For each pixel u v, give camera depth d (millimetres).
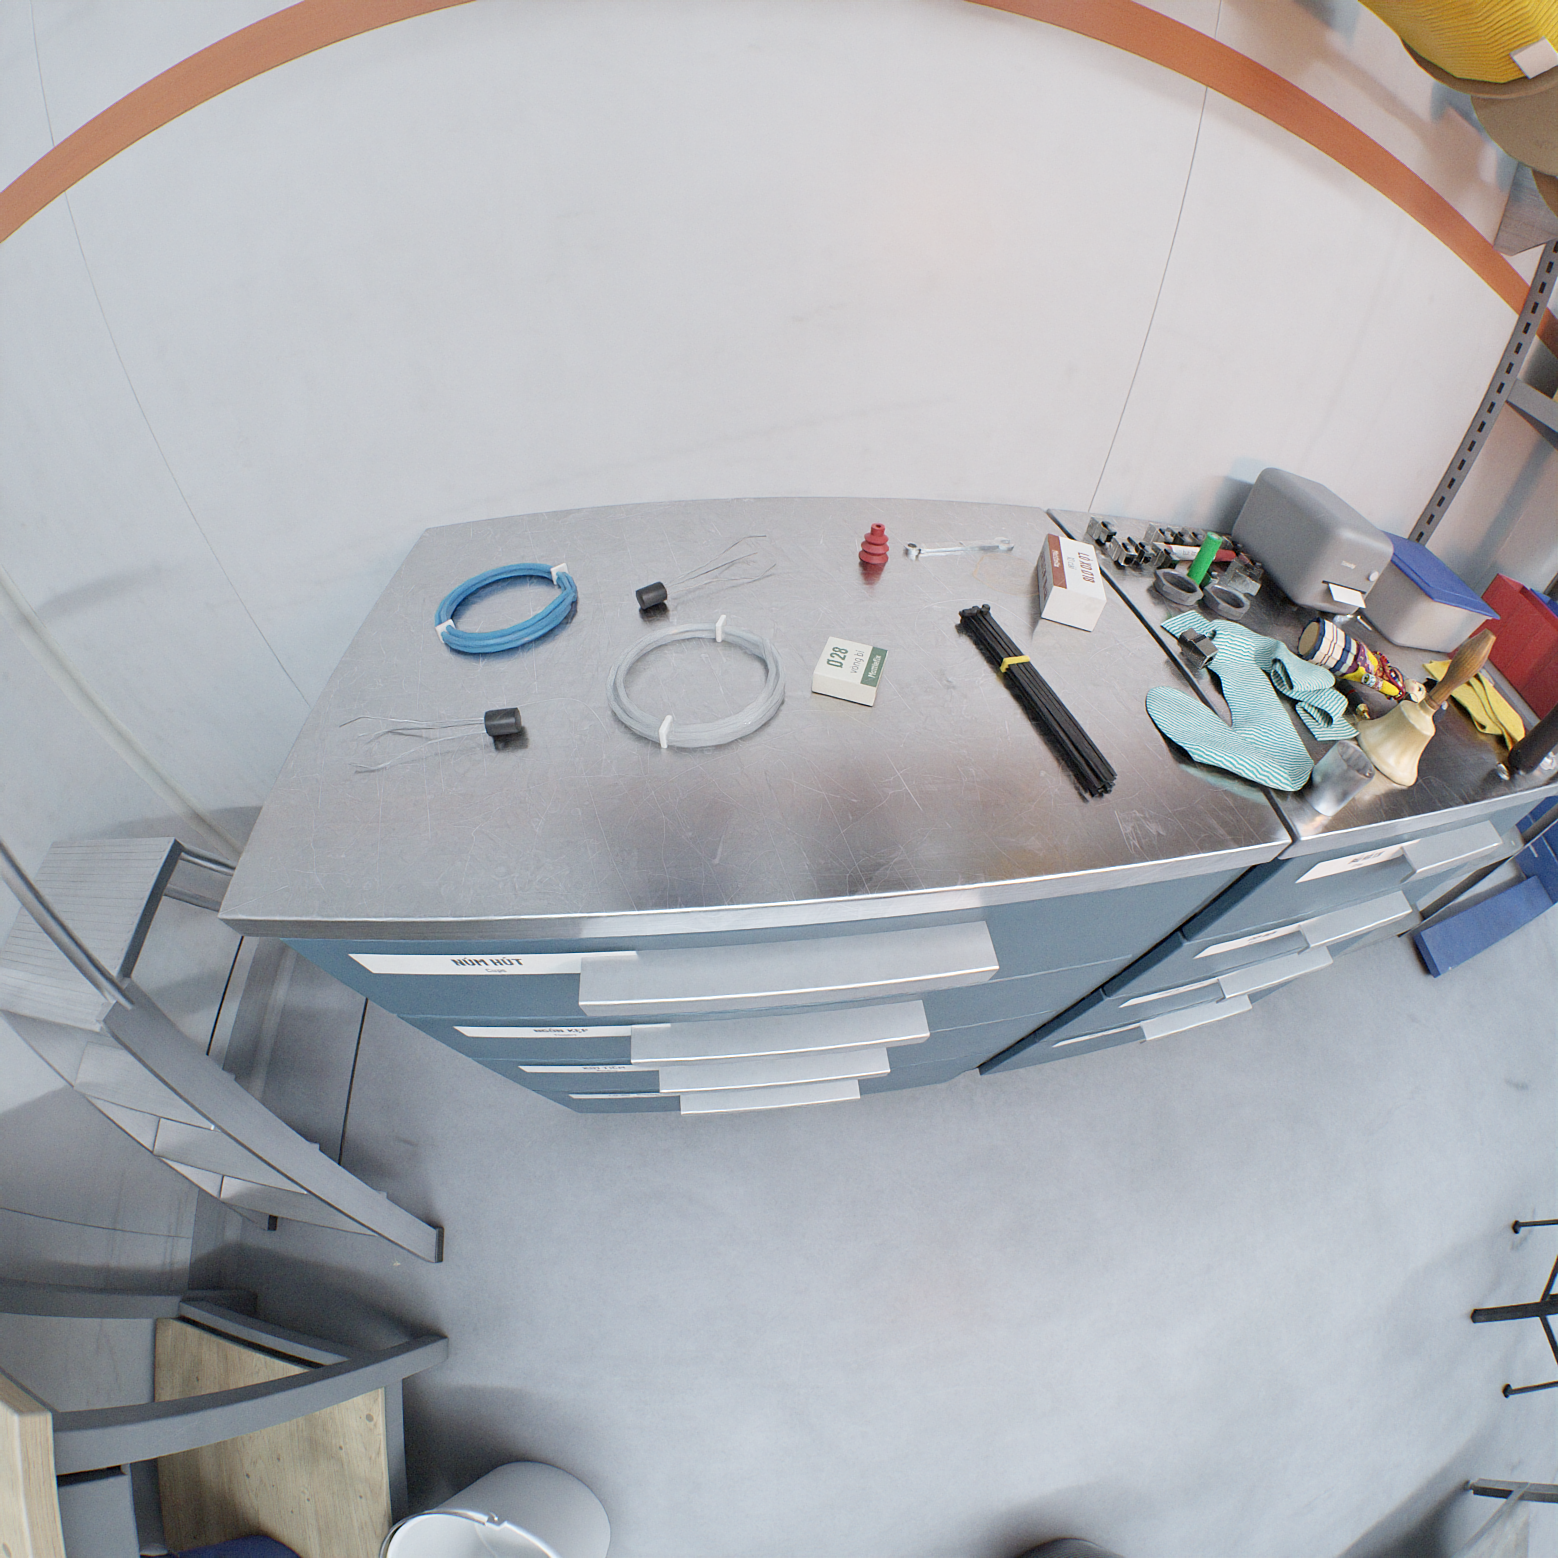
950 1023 587
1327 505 461
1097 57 243
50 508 412
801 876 317
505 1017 452
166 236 258
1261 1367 624
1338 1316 644
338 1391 436
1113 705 412
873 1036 473
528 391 493
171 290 302
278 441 468
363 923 292
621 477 582
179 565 543
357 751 370
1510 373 346
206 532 522
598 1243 882
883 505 610
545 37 234
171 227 254
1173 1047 1102
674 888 311
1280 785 350
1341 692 446
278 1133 562
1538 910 1127
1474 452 462
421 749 371
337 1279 764
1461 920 1147
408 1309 755
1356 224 300
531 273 402
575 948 336
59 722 594
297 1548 284
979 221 388
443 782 353
